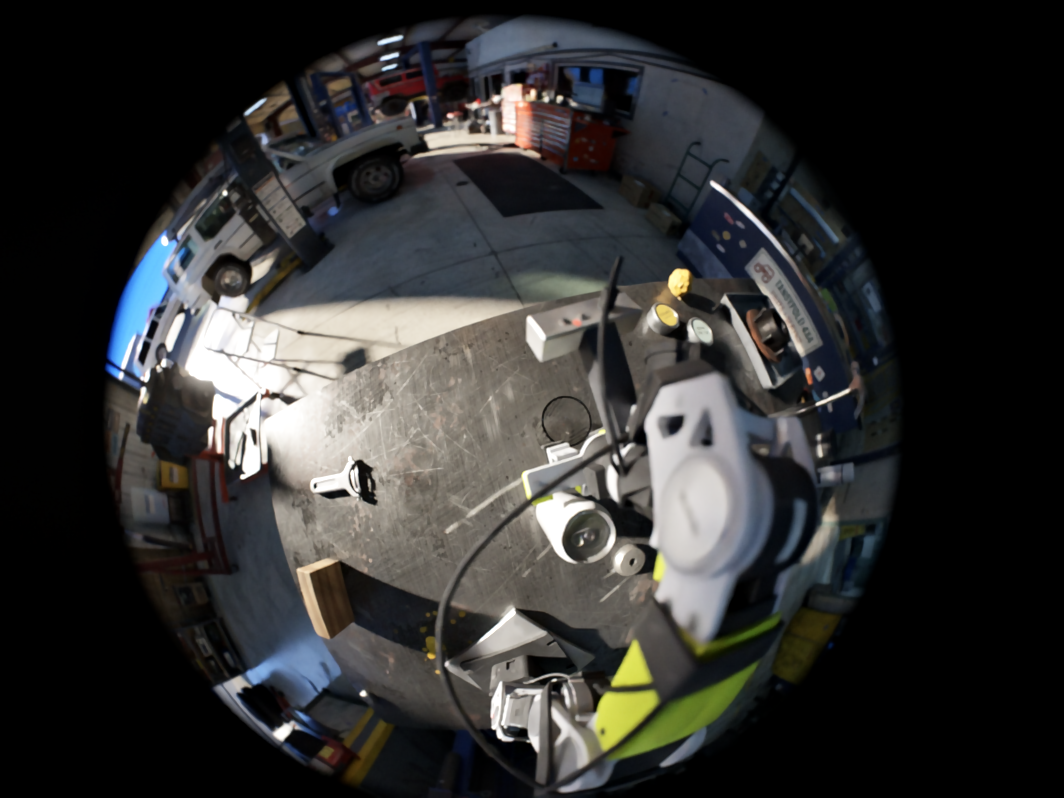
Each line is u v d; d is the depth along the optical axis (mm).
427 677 266
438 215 1811
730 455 50
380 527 351
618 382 152
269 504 1160
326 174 1235
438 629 80
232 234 978
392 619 305
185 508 958
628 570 307
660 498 83
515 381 408
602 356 110
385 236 1769
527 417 392
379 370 423
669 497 75
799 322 681
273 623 866
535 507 356
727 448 52
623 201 1899
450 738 577
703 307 452
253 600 904
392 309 1497
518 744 608
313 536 343
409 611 311
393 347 1413
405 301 1509
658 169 1448
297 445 390
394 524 352
